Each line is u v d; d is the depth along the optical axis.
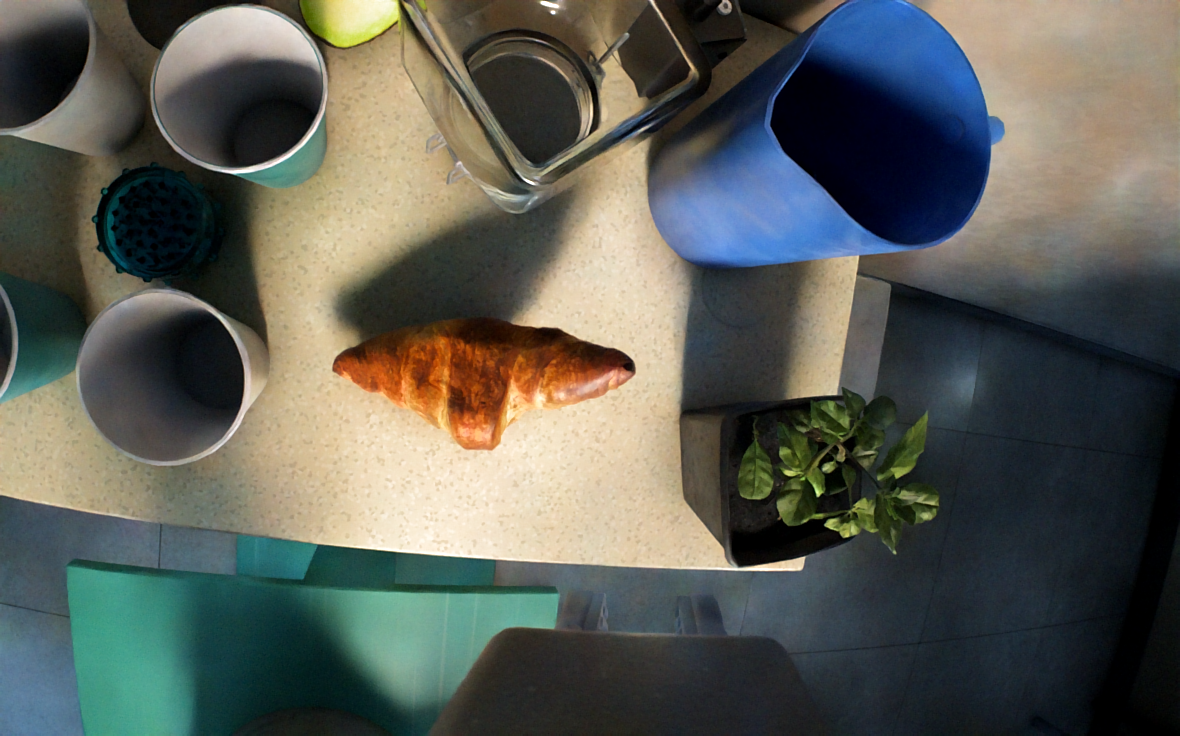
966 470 1.475
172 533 0.938
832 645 1.377
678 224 0.347
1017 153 0.519
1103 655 1.799
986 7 0.330
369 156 0.327
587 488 0.379
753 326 0.408
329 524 0.333
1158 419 1.785
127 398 0.248
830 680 1.385
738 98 0.263
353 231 0.328
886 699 1.453
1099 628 1.768
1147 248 0.674
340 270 0.327
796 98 0.329
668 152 0.347
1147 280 0.809
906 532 1.423
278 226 0.315
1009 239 0.783
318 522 0.331
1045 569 1.624
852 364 0.895
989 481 1.507
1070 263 0.825
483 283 0.352
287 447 0.324
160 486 0.303
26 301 0.224
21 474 0.278
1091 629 1.750
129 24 0.281
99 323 0.219
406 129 0.333
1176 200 0.515
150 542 0.927
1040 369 1.546
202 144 0.258
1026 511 1.570
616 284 0.376
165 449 0.240
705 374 0.399
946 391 1.433
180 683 0.333
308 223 0.320
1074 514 1.651
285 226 0.316
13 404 0.275
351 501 0.336
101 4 0.275
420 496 0.348
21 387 0.226
